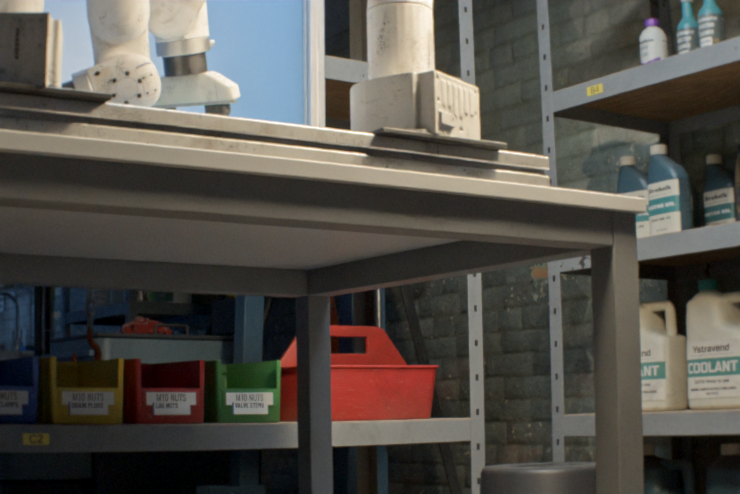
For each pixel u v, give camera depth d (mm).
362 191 1379
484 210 1471
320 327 2213
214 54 2217
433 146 1443
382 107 1458
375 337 2820
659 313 2864
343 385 2621
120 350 4041
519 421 3664
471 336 2740
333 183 1359
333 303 3774
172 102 1768
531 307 3648
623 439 1558
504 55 3804
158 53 1737
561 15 3598
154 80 1578
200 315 5103
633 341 1586
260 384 2584
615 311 1575
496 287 3789
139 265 2034
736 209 2808
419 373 2732
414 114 1436
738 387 2572
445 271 1878
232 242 1832
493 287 3800
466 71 2817
